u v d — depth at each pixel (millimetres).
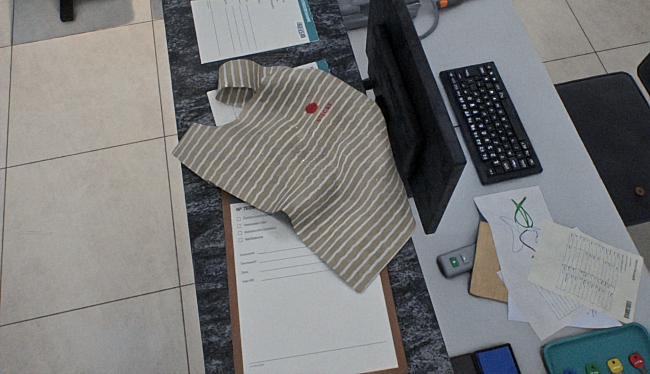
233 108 907
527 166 1190
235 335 737
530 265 1098
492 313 1069
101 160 2086
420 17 1414
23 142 2127
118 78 2261
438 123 832
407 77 945
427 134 896
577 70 2248
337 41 970
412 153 947
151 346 1772
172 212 1985
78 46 2340
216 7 1009
